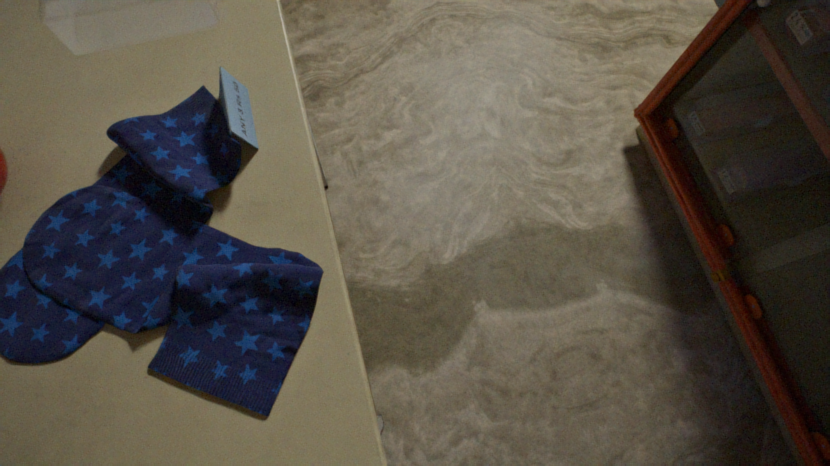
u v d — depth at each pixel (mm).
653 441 1014
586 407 1036
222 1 427
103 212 357
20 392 320
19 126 386
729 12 847
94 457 308
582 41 1349
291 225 358
